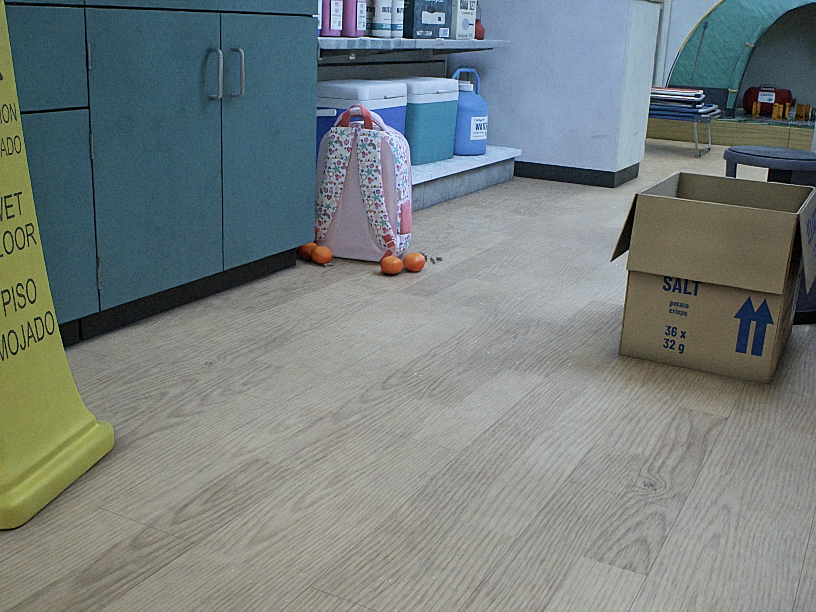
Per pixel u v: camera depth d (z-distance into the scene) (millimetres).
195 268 2268
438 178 3782
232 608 1152
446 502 1435
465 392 1870
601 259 3011
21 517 1303
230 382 1868
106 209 1972
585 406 1826
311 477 1495
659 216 1993
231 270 2503
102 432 1523
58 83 1797
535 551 1310
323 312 2341
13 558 1233
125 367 1922
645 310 2072
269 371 1936
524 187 4309
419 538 1331
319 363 1993
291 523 1356
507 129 4574
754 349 1977
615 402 1852
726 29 6612
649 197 2001
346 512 1393
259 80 2358
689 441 1686
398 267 2693
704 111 5541
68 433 1459
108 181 1962
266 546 1293
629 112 4402
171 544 1286
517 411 1788
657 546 1334
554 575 1253
